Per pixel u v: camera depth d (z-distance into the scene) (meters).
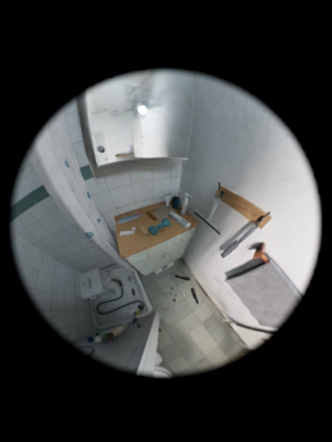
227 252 0.385
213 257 0.601
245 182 0.258
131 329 0.329
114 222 0.606
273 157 0.118
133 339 0.194
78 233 0.470
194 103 0.207
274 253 0.197
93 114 0.103
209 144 0.314
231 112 0.133
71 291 0.435
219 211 0.444
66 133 0.113
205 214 0.557
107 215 0.537
